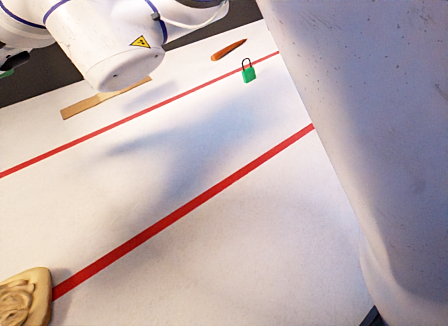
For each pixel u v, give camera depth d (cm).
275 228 52.0
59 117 78.6
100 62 39.0
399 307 16.4
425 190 13.2
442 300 15.2
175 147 69.1
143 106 82.7
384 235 15.2
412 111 12.3
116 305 41.6
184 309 41.4
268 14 13.5
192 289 43.6
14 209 54.8
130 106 82.7
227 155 66.9
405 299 16.4
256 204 56.1
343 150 14.1
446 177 13.1
